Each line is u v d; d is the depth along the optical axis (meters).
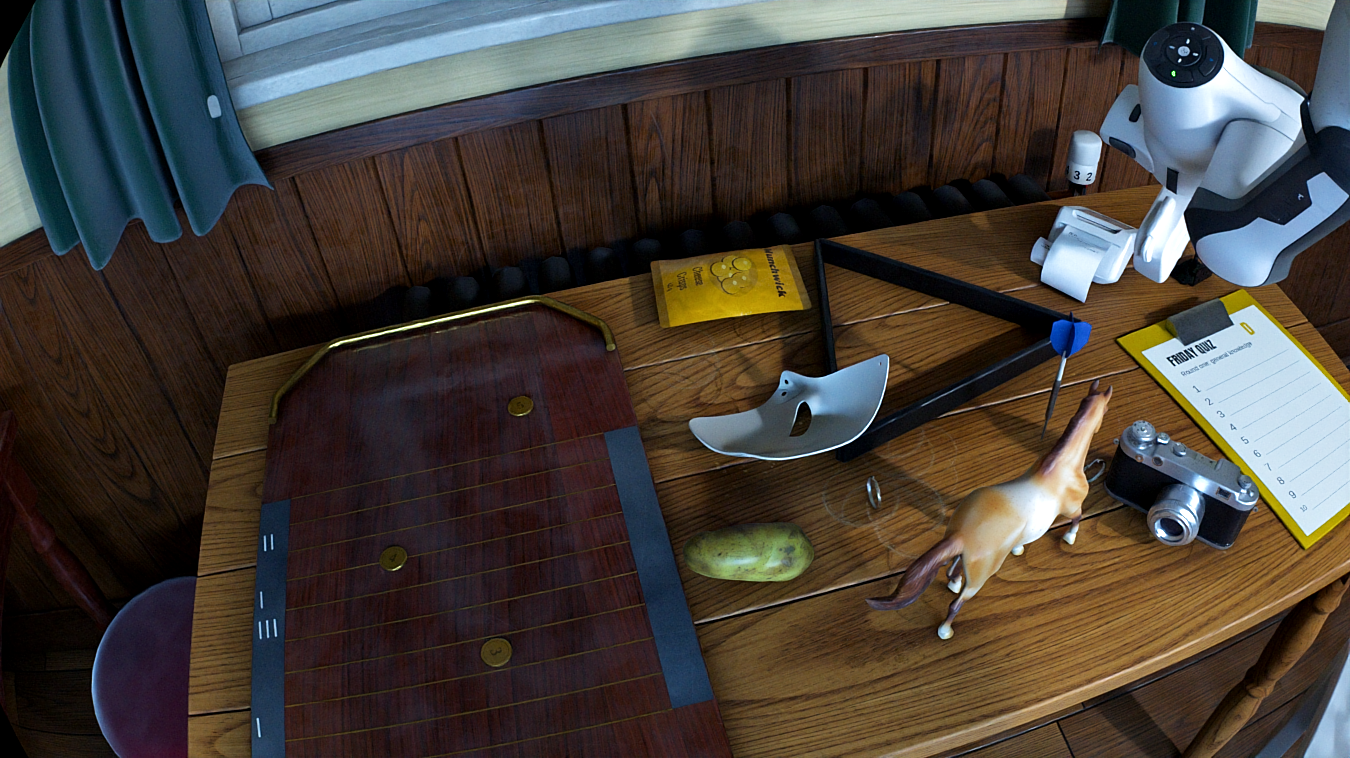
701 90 1.104
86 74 0.831
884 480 0.829
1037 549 0.761
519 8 0.977
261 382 0.981
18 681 1.457
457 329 0.982
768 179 1.228
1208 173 0.637
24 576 1.378
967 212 1.193
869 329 0.976
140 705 0.978
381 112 1.029
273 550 0.779
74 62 0.807
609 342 0.932
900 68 1.152
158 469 1.302
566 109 1.078
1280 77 0.608
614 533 0.777
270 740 0.642
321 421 0.895
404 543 0.780
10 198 0.921
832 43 1.096
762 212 1.262
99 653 1.036
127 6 0.722
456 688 0.677
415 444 0.864
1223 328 0.934
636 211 1.219
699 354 0.967
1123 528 0.767
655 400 0.921
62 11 0.742
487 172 1.122
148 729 0.953
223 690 0.700
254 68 0.950
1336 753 0.529
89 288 1.060
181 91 0.851
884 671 0.692
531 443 0.856
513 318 0.989
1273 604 0.688
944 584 0.745
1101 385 0.893
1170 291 0.993
